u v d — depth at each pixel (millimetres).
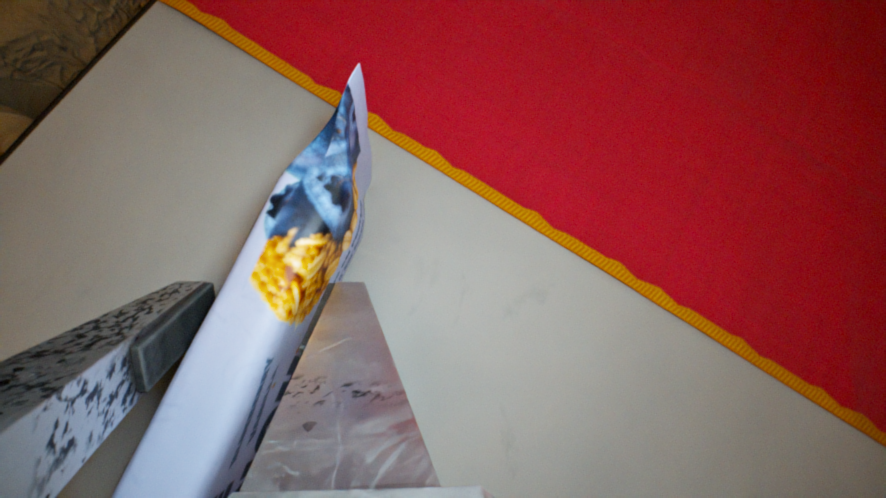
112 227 141
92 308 134
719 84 170
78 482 123
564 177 156
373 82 159
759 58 175
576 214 153
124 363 76
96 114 149
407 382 137
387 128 155
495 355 141
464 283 146
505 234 151
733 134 166
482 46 166
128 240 140
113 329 80
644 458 138
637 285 149
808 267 156
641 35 173
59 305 134
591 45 170
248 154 150
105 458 125
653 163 160
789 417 144
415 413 135
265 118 153
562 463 135
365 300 98
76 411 64
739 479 138
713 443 140
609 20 173
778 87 173
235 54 158
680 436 140
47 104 356
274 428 55
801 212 161
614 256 150
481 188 153
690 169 161
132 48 155
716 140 165
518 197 153
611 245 151
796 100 172
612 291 149
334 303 96
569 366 142
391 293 143
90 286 136
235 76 156
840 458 143
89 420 67
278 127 153
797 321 151
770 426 143
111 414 72
